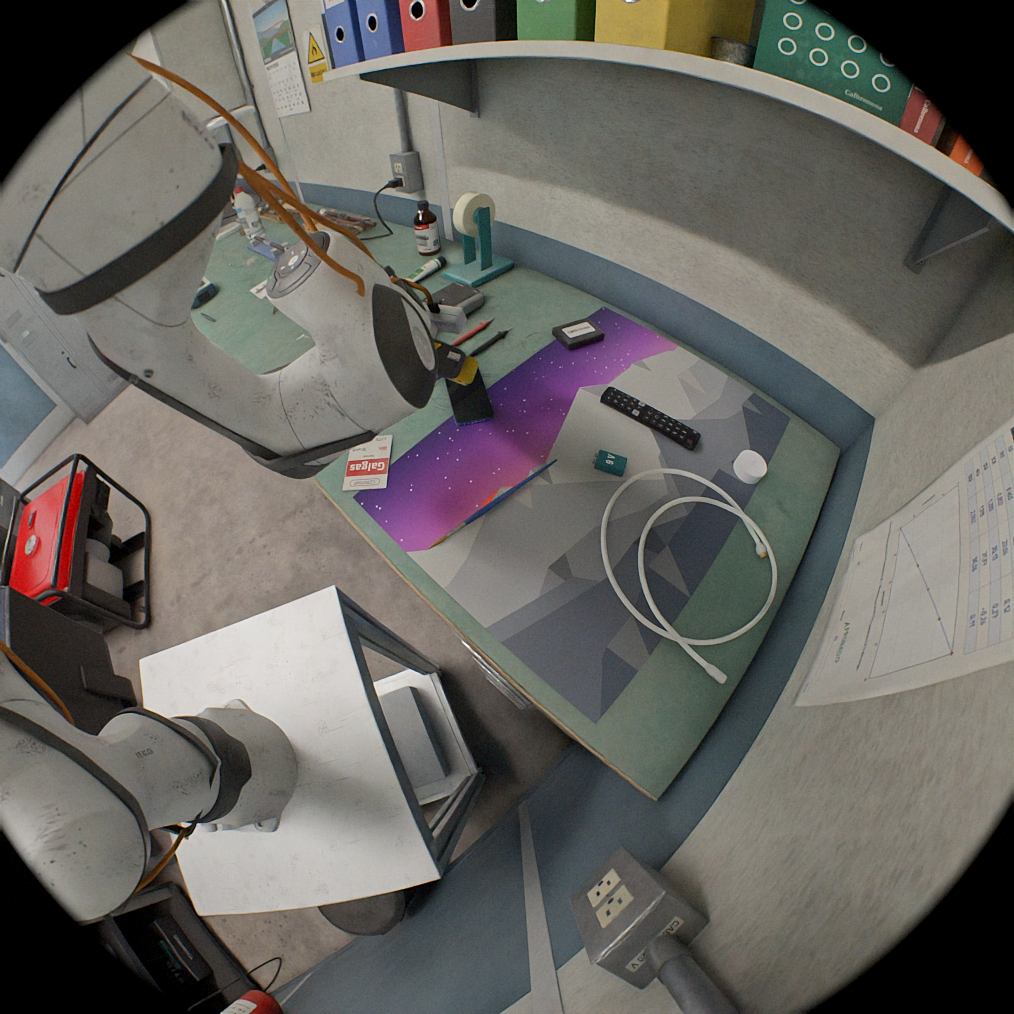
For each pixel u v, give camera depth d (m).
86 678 0.677
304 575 1.476
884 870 0.090
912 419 0.366
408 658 0.887
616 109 0.467
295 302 0.258
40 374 1.553
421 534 0.550
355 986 0.419
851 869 0.108
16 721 0.110
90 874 0.085
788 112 0.303
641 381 0.683
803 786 0.201
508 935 0.335
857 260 0.386
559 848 0.496
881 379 0.470
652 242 0.634
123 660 1.270
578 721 0.427
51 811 0.089
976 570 0.146
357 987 0.410
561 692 0.444
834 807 0.158
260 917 0.813
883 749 0.155
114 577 1.340
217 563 1.505
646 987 0.138
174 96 0.082
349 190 1.108
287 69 0.752
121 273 0.105
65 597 0.909
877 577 0.268
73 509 1.100
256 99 0.966
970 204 0.152
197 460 1.794
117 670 1.245
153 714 0.265
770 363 0.628
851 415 0.554
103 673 0.755
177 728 0.272
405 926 0.643
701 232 0.552
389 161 0.895
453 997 0.252
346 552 1.521
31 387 1.682
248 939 0.754
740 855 0.198
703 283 0.622
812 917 0.102
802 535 0.527
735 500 0.560
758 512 0.550
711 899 0.179
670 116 0.424
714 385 0.680
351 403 0.287
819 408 0.602
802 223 0.414
